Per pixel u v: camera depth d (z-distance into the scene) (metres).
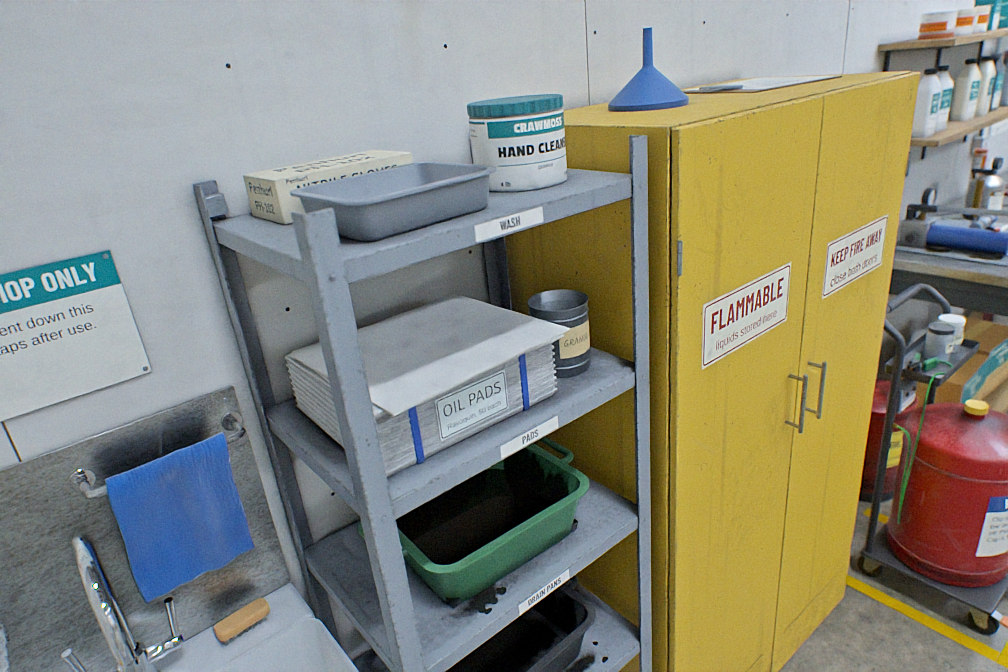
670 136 1.017
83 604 1.053
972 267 2.324
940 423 1.989
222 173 1.029
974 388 2.664
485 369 0.941
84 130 0.902
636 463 1.279
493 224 0.869
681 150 1.011
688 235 1.079
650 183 1.069
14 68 0.839
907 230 2.551
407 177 0.996
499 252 1.403
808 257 1.369
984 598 1.987
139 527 1.002
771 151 1.175
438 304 1.207
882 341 3.046
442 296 1.363
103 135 0.917
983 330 2.936
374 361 1.001
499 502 1.330
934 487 1.966
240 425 1.100
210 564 1.091
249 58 1.012
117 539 1.061
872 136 1.418
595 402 1.106
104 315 0.970
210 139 1.006
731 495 1.420
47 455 0.967
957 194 3.194
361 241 0.806
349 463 0.847
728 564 1.498
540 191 0.993
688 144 1.018
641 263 1.082
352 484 0.924
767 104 1.166
